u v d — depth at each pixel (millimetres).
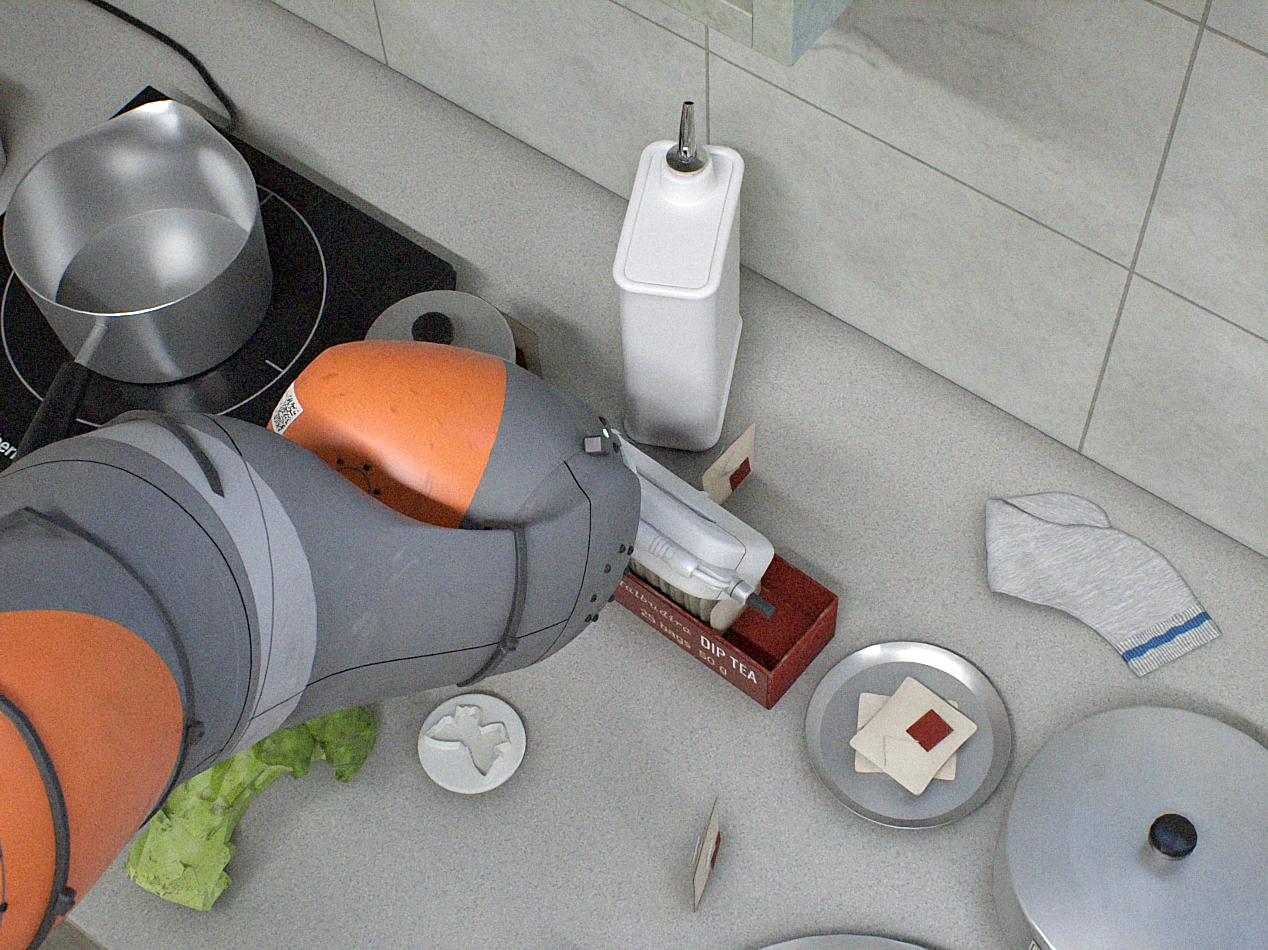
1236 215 1062
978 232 1213
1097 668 1242
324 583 751
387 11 1458
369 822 1204
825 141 1242
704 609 1216
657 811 1202
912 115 1170
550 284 1408
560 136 1436
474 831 1199
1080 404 1280
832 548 1292
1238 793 1121
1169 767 1130
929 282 1284
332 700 791
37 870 570
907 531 1296
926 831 1190
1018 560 1270
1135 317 1179
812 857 1184
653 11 1253
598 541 872
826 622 1223
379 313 1326
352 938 1167
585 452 891
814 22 757
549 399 905
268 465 751
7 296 1343
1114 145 1081
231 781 1132
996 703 1221
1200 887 1093
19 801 561
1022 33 1062
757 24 753
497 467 866
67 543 655
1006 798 1199
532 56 1380
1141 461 1284
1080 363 1247
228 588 704
